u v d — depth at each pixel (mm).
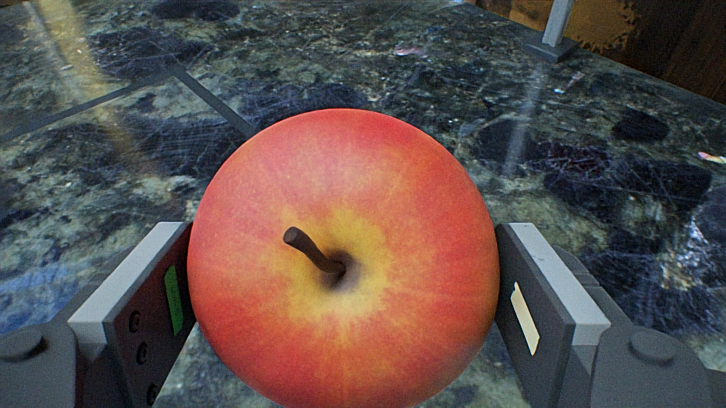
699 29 1391
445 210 81
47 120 564
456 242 81
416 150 85
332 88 610
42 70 643
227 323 81
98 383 67
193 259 87
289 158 83
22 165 509
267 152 85
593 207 462
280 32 717
